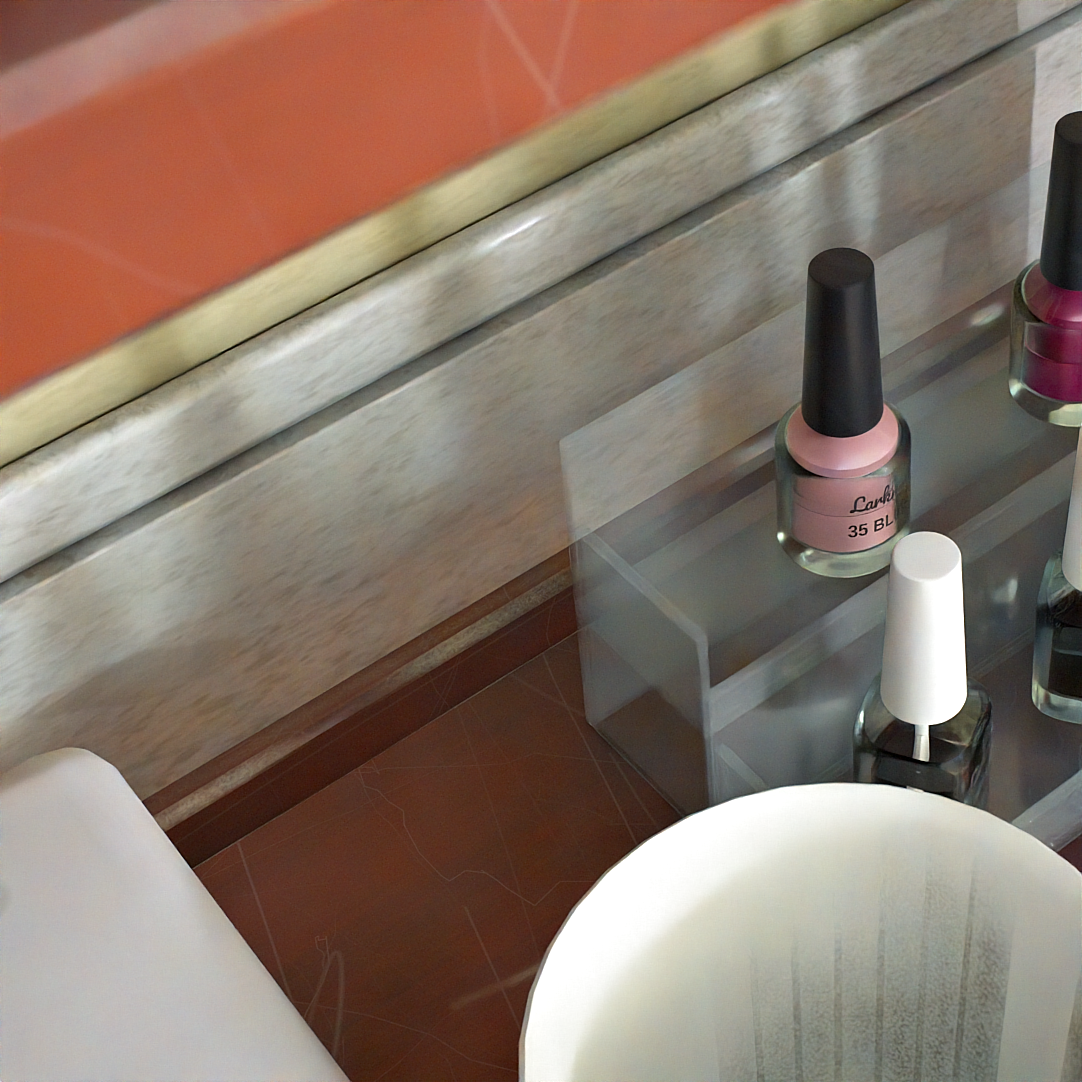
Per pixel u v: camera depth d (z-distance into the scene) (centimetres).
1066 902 33.9
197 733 62.4
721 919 36.4
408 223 61.2
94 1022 35.0
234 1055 34.3
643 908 35.3
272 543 61.1
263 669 62.9
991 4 70.0
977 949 36.0
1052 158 51.0
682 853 35.4
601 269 64.6
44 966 35.9
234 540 60.2
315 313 59.9
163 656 60.5
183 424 58.1
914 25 68.3
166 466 58.4
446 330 62.2
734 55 65.8
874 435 49.2
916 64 69.1
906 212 71.1
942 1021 37.2
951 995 36.8
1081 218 51.0
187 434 58.3
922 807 35.3
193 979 35.4
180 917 36.6
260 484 59.9
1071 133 50.4
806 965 37.4
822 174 67.9
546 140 62.9
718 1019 37.5
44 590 57.1
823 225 69.0
